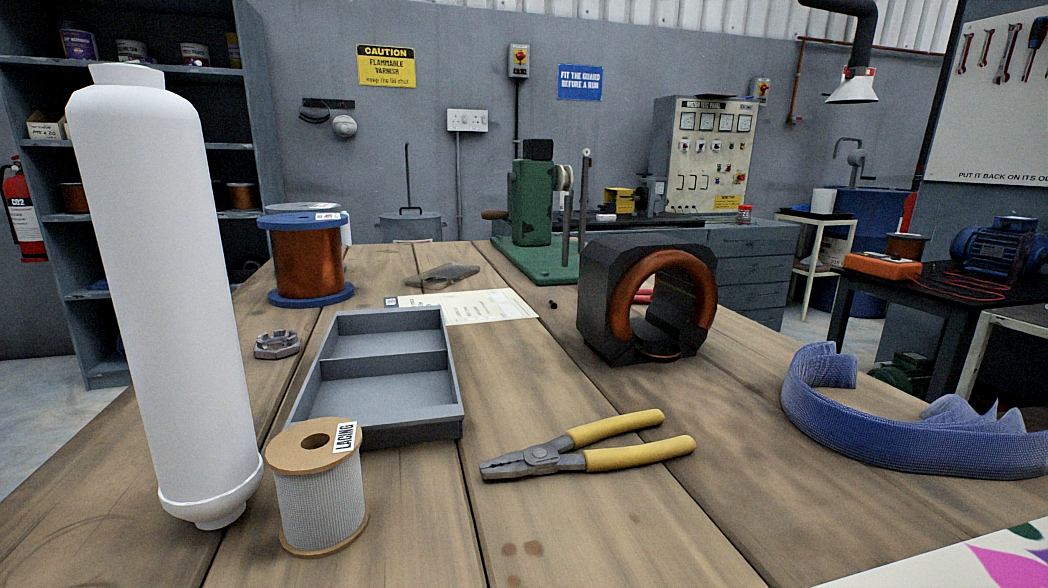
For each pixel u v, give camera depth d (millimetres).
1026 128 1681
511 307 684
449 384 450
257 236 2478
